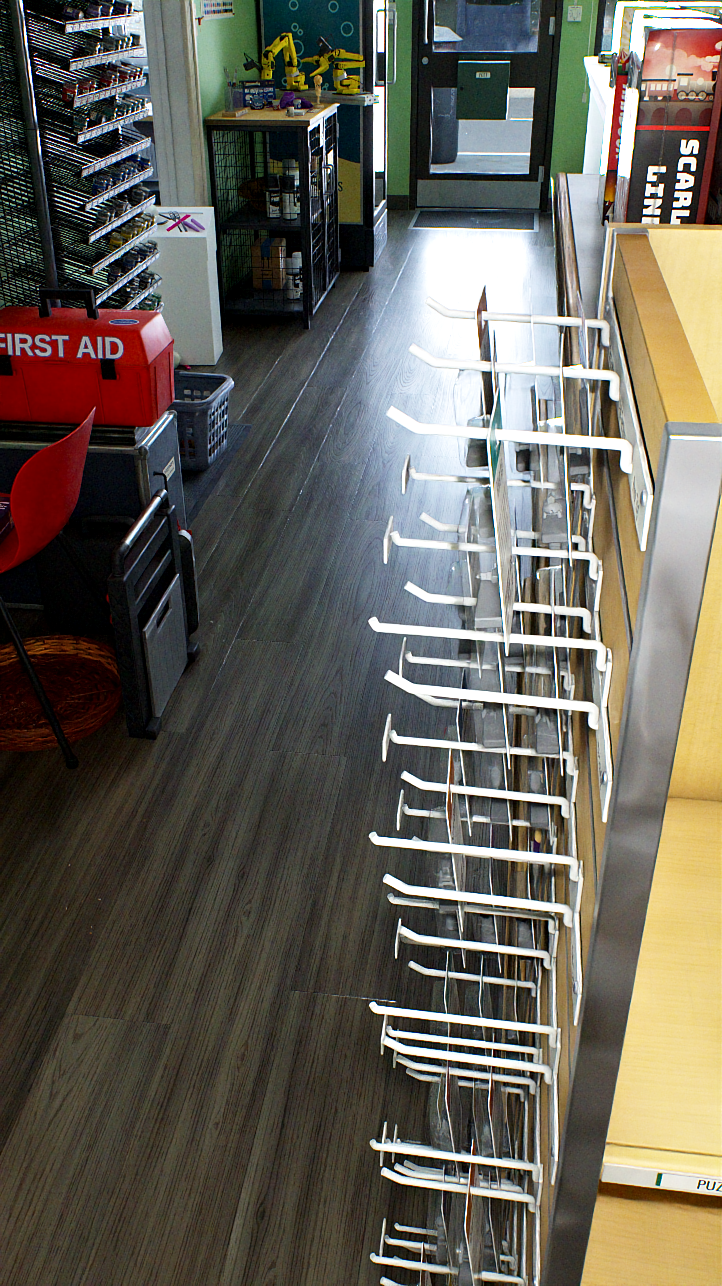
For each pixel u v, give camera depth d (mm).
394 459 3933
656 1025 781
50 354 2666
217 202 5099
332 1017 1850
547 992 927
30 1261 1504
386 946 1983
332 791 2356
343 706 2626
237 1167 1620
